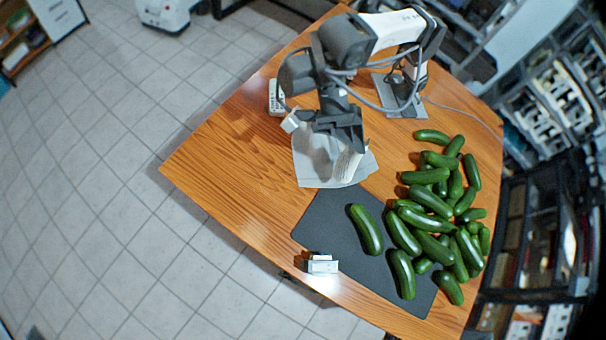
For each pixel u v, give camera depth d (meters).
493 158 0.768
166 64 1.843
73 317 0.965
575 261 0.794
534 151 1.550
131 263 1.203
